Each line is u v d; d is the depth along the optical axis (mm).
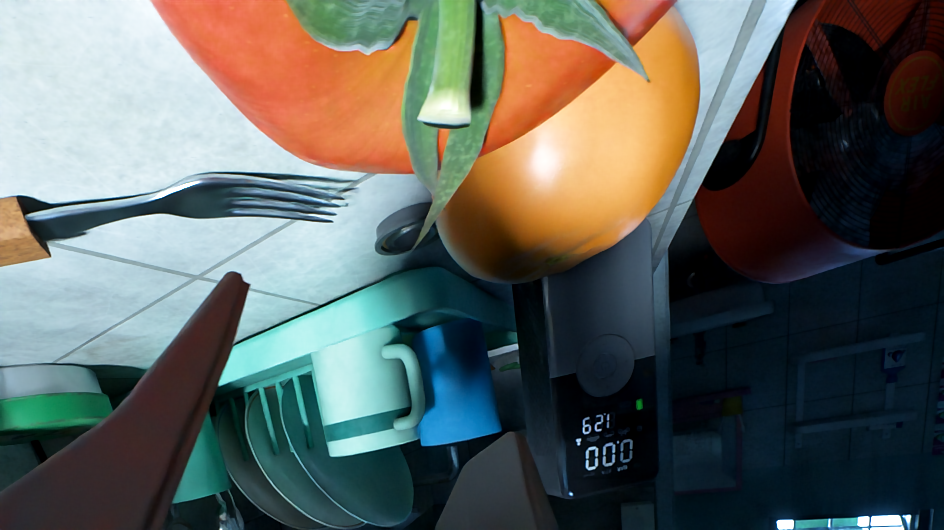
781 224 1074
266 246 188
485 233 114
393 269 254
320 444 537
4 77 88
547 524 62
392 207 178
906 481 1820
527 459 68
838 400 1851
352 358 324
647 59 86
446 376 387
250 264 203
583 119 91
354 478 553
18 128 101
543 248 117
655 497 1116
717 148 190
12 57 84
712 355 2014
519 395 1173
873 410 1808
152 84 97
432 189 60
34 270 166
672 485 1118
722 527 2189
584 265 256
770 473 2033
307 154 55
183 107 105
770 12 116
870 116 977
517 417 1206
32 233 126
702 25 116
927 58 963
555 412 277
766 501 2071
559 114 91
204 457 447
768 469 2033
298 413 527
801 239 1077
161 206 137
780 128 980
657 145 94
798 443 1949
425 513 1392
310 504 544
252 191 138
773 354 1910
